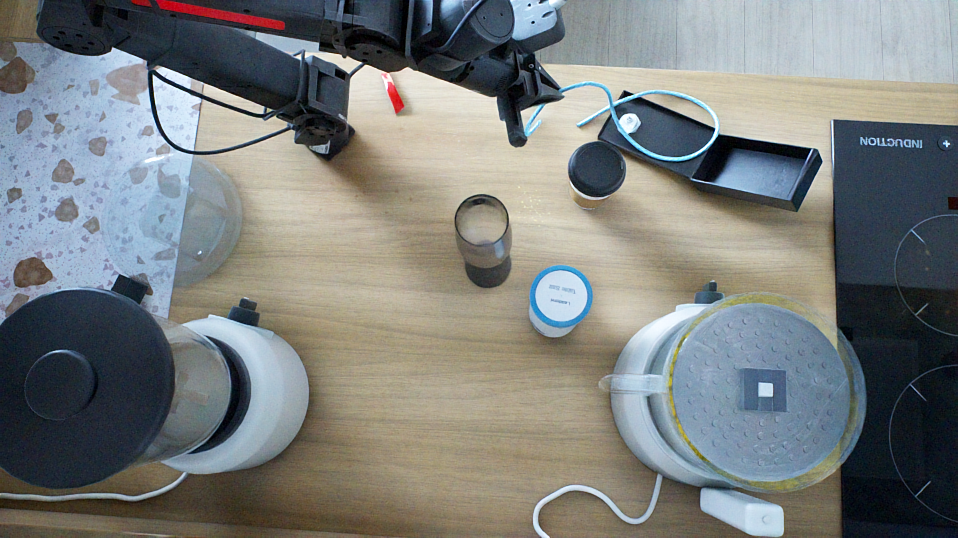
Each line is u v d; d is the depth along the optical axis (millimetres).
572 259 902
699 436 625
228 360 732
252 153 941
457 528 842
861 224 895
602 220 911
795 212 907
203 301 904
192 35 695
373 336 889
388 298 898
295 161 937
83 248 919
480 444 860
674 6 1962
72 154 945
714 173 913
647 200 915
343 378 880
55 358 522
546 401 868
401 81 956
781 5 1955
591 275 898
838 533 830
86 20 599
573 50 1944
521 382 874
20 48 977
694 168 899
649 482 847
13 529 768
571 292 759
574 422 863
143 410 527
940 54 1915
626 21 1957
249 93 767
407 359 883
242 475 860
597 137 933
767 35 1938
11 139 951
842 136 919
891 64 1913
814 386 631
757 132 929
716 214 909
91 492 861
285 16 614
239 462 757
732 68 1922
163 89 960
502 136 937
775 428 625
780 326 642
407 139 939
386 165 933
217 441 718
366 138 941
